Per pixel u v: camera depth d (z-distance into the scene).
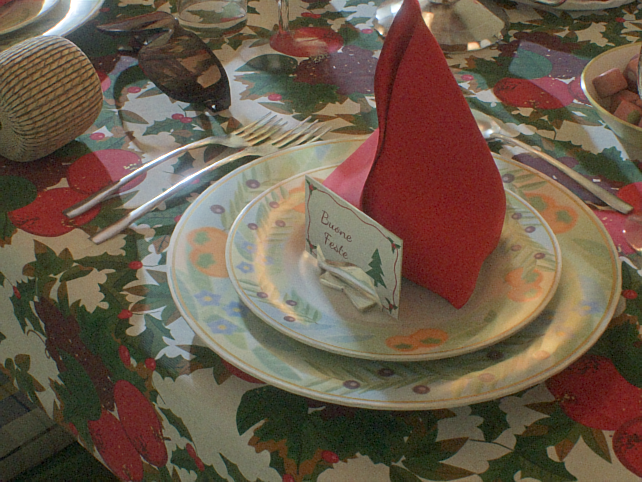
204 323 0.699
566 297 0.726
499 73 0.982
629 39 1.031
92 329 0.741
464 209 0.731
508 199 0.794
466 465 0.639
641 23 1.055
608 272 0.738
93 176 0.860
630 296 0.753
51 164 0.872
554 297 0.728
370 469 0.636
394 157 0.711
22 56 0.841
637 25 1.052
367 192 0.715
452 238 0.722
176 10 1.074
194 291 0.724
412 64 0.692
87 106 0.861
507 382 0.659
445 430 0.660
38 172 0.864
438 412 0.671
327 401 0.648
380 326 0.704
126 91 0.957
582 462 0.641
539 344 0.690
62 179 0.857
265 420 0.662
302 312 0.707
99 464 1.090
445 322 0.704
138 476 0.784
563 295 0.728
